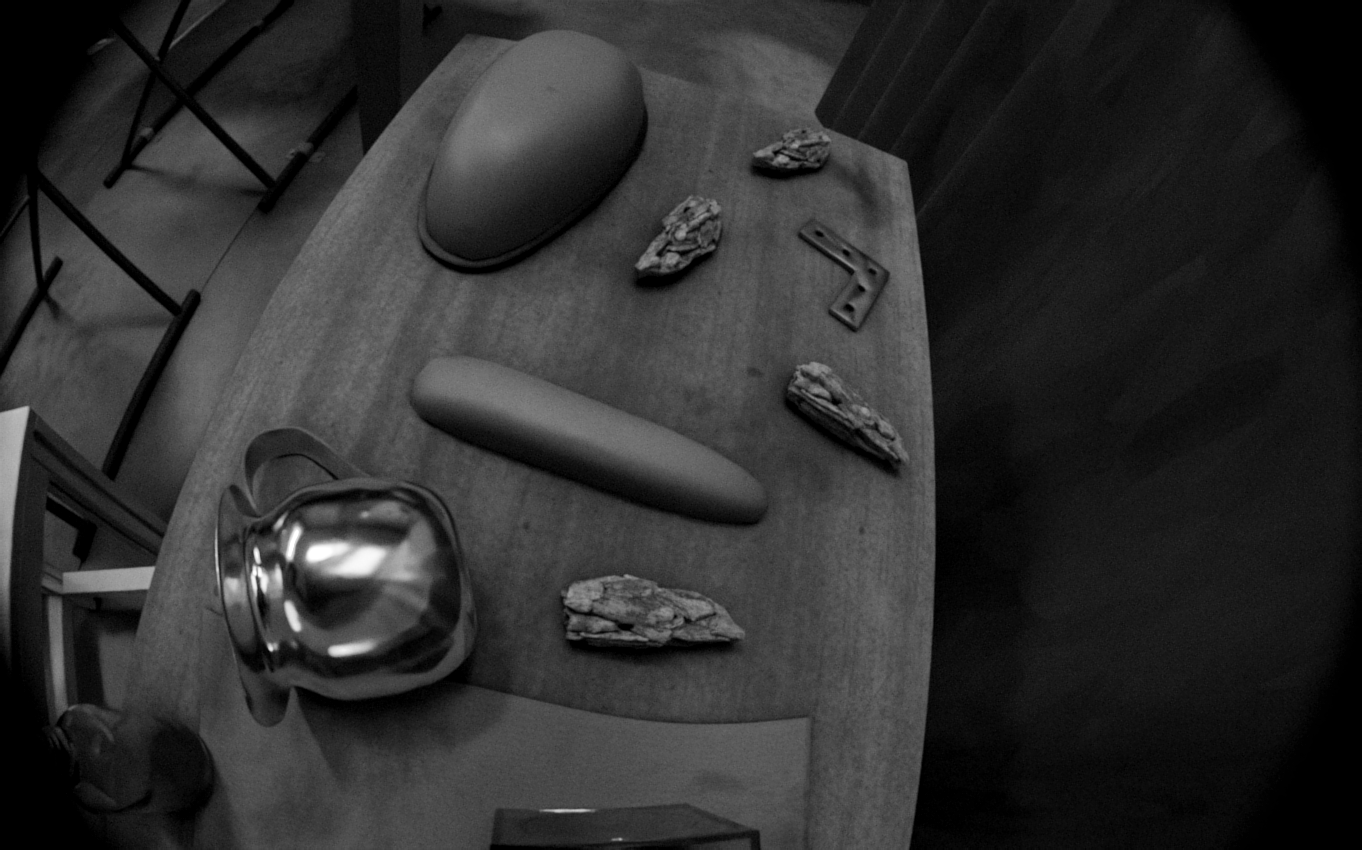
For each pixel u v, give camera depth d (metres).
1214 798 0.225
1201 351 0.331
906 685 0.272
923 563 0.302
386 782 0.200
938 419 0.649
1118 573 0.397
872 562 0.295
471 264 0.302
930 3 0.944
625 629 0.243
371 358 0.273
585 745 0.226
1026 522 0.521
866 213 0.407
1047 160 0.566
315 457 0.242
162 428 0.915
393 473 0.254
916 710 0.268
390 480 0.195
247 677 0.145
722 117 0.414
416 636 0.172
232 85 1.308
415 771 0.205
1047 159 0.566
